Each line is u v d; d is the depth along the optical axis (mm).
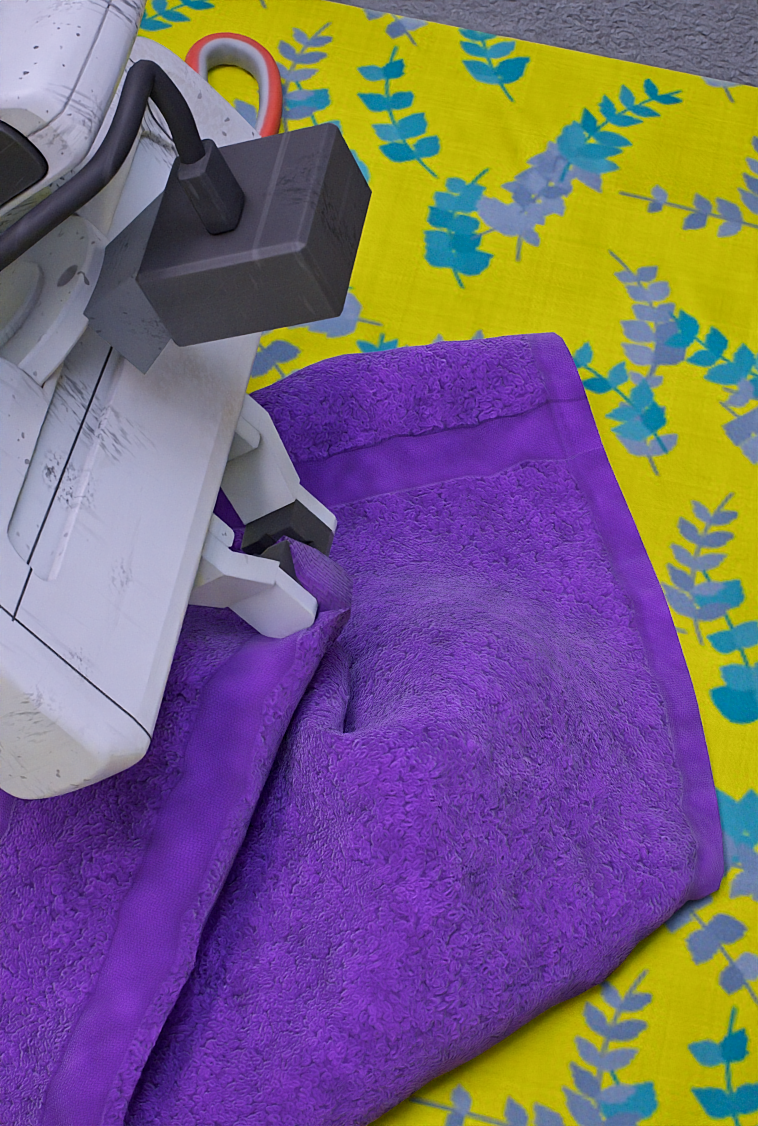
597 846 679
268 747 649
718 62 1623
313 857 661
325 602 659
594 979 670
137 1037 621
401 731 652
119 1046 620
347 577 663
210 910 640
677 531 767
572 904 666
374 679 688
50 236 622
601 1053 670
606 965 671
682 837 693
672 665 734
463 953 645
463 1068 665
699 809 704
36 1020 632
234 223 564
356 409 762
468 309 812
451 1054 646
